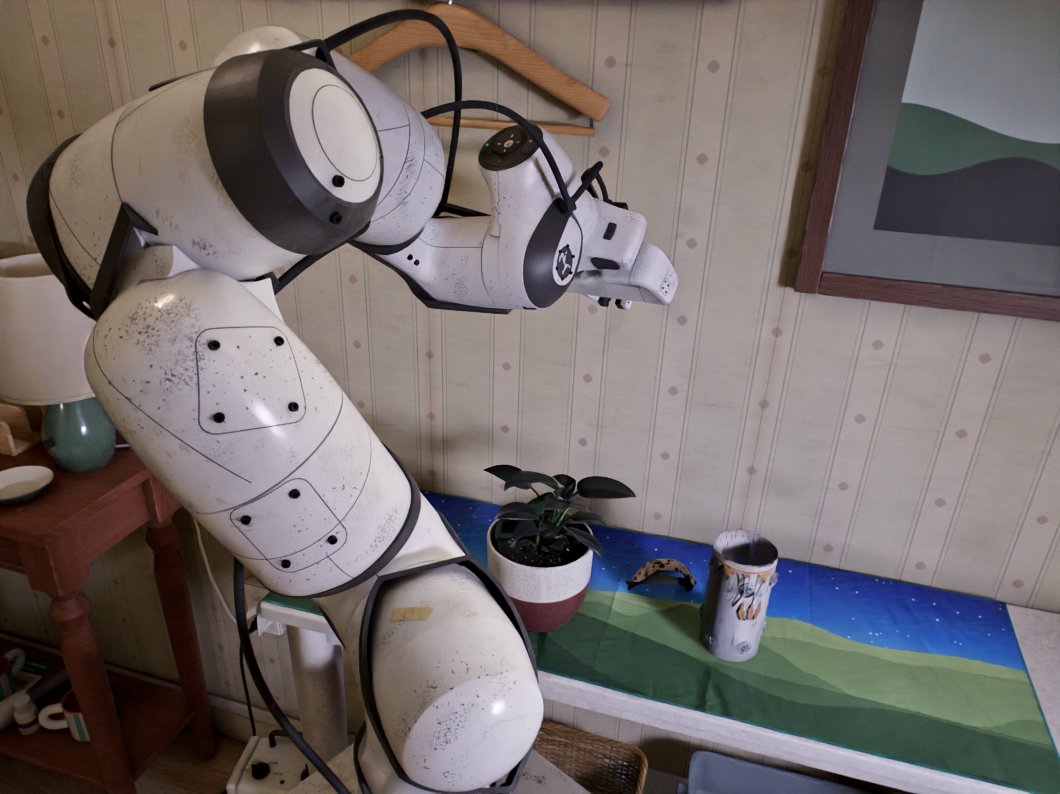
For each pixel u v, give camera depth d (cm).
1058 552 104.8
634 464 118.7
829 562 115.6
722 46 92.1
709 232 101.3
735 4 89.9
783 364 105.5
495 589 53.9
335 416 42.2
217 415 37.1
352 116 38.2
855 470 108.6
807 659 96.7
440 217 80.6
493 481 127.8
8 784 165.1
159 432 37.2
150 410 36.6
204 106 35.6
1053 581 106.6
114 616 174.1
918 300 94.8
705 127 96.3
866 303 99.1
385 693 46.1
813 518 113.5
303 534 41.7
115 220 39.0
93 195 39.1
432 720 43.7
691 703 89.5
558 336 113.8
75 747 154.3
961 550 108.8
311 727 114.0
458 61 64.8
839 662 96.4
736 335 105.8
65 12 116.1
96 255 40.5
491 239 74.4
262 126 34.8
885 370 101.8
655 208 102.1
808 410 107.1
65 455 128.7
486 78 101.7
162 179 37.0
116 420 38.0
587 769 132.3
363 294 120.7
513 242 73.1
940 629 102.7
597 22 95.1
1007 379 97.8
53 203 41.2
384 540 45.4
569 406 117.9
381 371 125.5
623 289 91.7
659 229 103.1
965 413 101.0
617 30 94.8
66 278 41.9
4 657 164.4
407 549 53.3
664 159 99.3
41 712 153.9
